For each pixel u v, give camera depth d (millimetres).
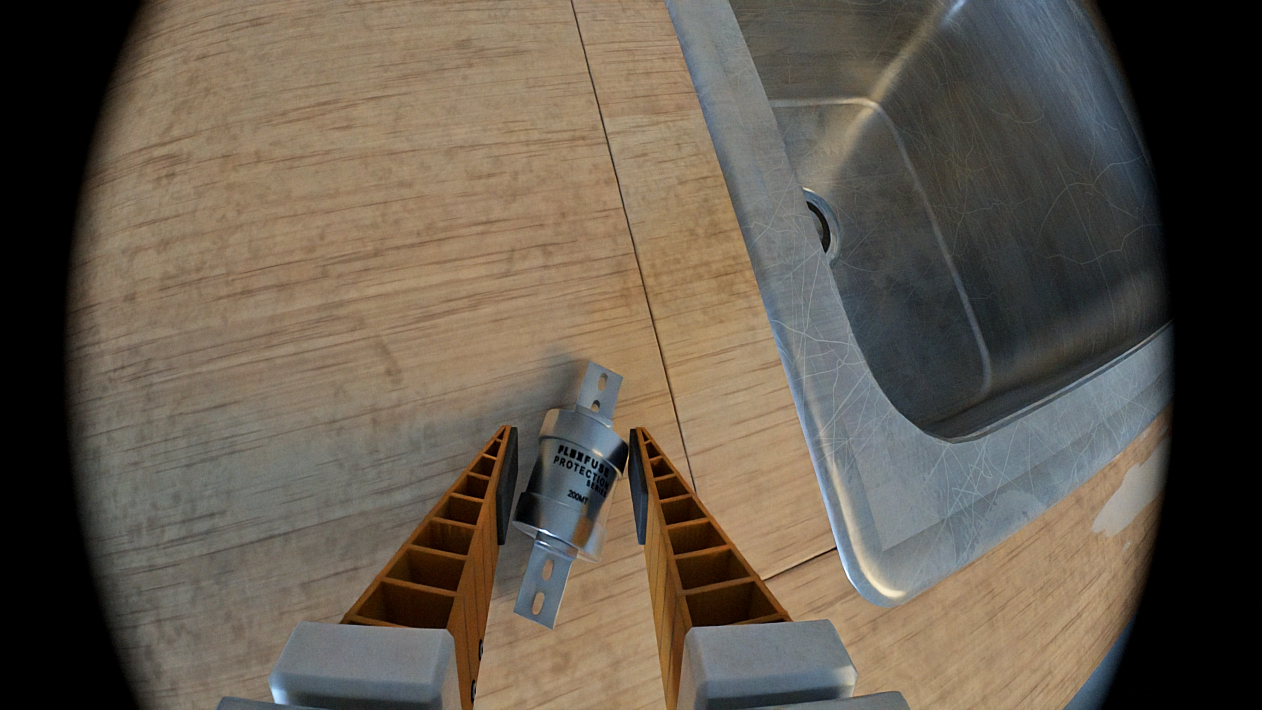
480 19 218
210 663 129
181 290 157
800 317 201
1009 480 203
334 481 152
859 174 579
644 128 218
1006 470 204
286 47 194
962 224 548
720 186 217
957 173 544
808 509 182
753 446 185
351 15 205
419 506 155
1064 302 448
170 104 175
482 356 173
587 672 151
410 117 196
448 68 206
